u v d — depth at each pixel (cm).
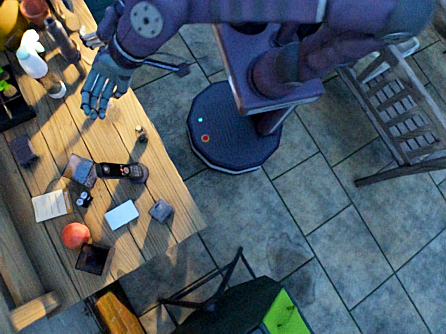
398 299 182.2
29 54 70.2
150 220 86.3
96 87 51.5
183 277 165.6
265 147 164.7
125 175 79.7
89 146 88.4
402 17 35.0
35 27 94.8
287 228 181.8
